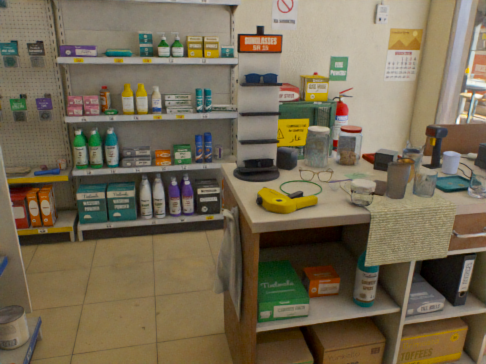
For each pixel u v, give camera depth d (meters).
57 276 2.671
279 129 3.084
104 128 3.127
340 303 1.714
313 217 1.422
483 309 1.814
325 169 1.897
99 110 2.944
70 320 2.283
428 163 2.018
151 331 2.217
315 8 3.228
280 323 1.591
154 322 2.284
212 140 3.351
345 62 3.430
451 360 1.918
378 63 3.503
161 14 2.946
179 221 3.194
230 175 1.793
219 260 1.754
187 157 3.159
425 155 2.126
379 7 3.307
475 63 8.219
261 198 1.490
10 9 2.631
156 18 2.948
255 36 1.600
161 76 3.091
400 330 1.728
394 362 1.787
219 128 3.329
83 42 2.895
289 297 1.594
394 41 3.465
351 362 1.769
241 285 1.650
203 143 3.342
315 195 1.604
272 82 1.646
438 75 3.384
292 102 3.057
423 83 3.575
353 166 1.947
